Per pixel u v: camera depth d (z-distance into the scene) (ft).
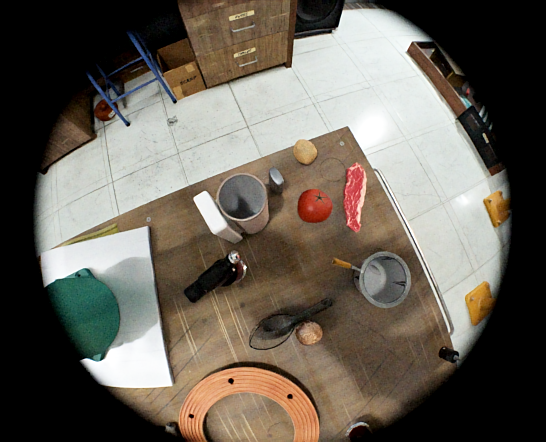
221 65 4.178
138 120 4.663
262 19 3.519
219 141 4.515
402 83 4.890
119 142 4.544
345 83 4.857
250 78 4.884
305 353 1.172
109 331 1.099
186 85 4.484
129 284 1.220
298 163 1.421
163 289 1.249
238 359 1.165
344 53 5.085
